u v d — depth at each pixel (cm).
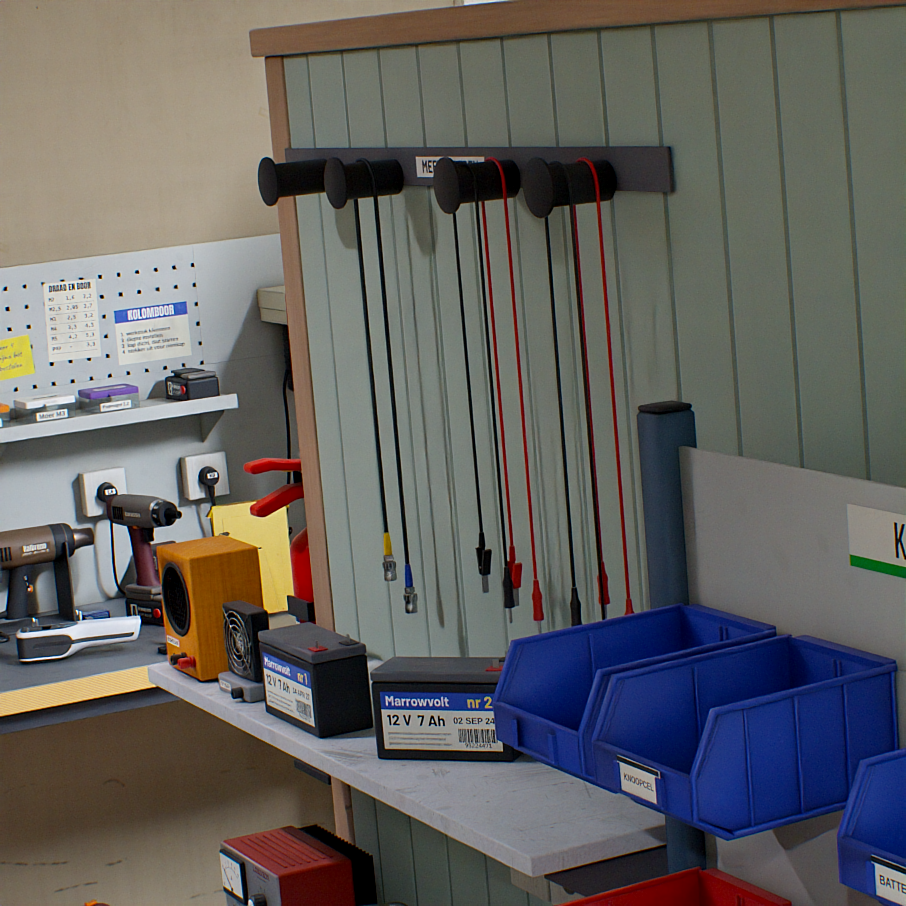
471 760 263.9
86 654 454.0
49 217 488.9
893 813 175.1
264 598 471.0
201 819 515.0
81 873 504.3
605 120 247.4
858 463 218.0
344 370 309.8
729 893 223.9
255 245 506.3
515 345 270.2
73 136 489.6
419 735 265.4
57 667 445.7
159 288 498.0
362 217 299.3
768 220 225.0
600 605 261.7
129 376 496.9
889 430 213.3
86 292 491.3
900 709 198.2
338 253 306.6
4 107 482.8
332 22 295.7
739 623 216.4
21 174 485.6
